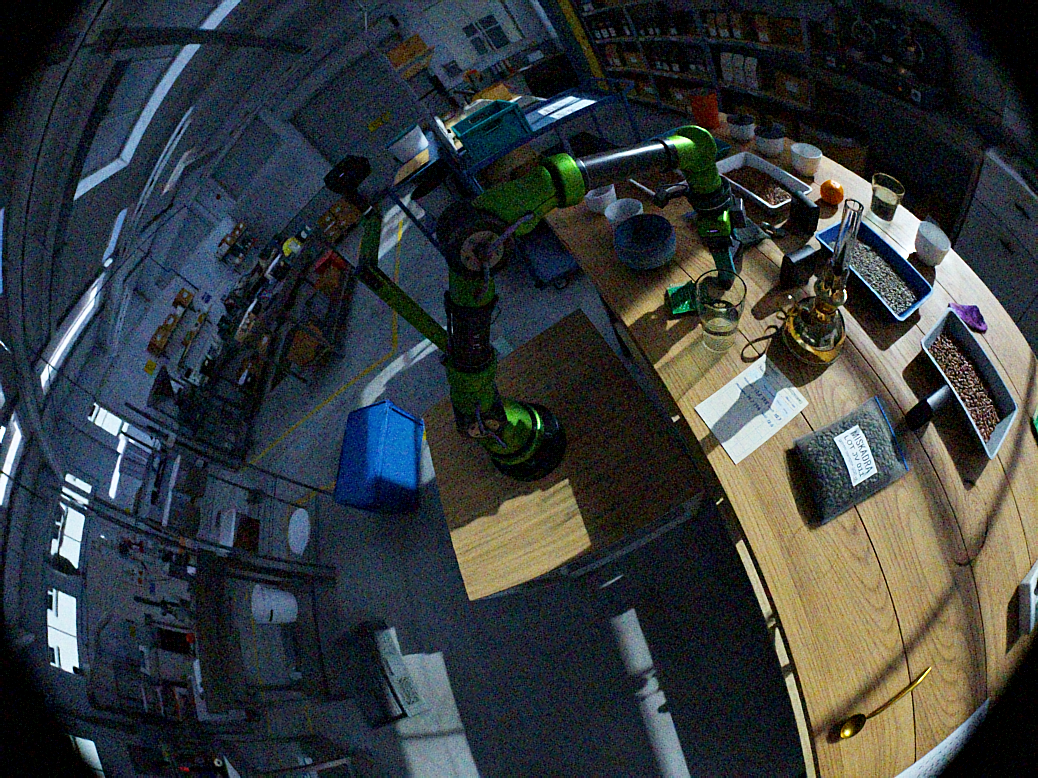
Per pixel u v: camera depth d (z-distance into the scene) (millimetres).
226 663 757
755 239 489
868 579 196
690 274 545
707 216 383
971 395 159
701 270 537
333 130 4366
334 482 2181
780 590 263
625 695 822
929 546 150
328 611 1626
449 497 761
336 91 3808
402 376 2350
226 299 3968
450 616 1310
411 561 1562
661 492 549
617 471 610
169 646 2070
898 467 224
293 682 1210
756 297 459
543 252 2039
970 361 172
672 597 968
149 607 1415
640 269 607
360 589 1610
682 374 471
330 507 2078
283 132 4017
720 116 751
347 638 1368
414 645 1291
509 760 784
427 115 1457
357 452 1701
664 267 581
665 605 964
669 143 299
